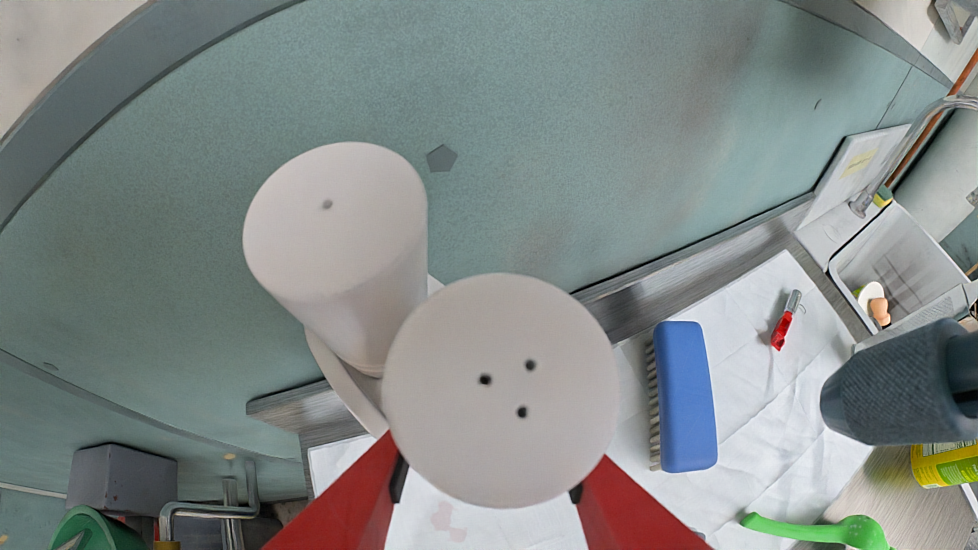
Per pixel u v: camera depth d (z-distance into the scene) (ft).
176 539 1.810
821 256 1.193
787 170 0.868
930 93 0.863
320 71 0.299
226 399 0.755
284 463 1.464
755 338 1.015
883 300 1.532
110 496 0.553
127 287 0.356
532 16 0.328
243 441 1.055
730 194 0.842
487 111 0.428
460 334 0.183
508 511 0.811
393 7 0.271
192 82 0.227
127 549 0.467
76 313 0.315
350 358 0.330
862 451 0.628
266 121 0.313
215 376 0.652
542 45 0.366
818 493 0.612
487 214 0.589
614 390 0.183
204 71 0.227
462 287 0.196
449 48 0.336
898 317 1.517
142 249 0.332
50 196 0.183
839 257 1.171
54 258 0.232
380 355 0.324
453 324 0.185
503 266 0.727
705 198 0.805
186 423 0.787
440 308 0.188
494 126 0.452
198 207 0.345
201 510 0.767
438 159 0.460
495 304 0.195
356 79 0.326
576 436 0.167
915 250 1.282
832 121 0.717
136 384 0.538
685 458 0.689
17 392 0.301
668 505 0.746
